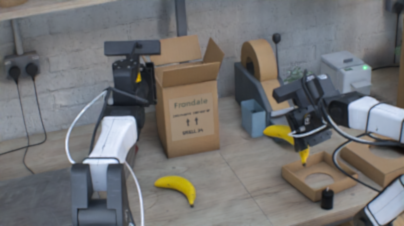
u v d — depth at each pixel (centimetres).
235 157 195.9
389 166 176.1
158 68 202.0
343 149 189.2
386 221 132.4
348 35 248.5
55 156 202.5
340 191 175.3
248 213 169.3
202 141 197.9
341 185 174.0
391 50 258.6
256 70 210.3
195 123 194.5
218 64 183.5
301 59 246.0
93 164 107.8
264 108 204.3
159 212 172.1
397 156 189.9
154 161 196.6
